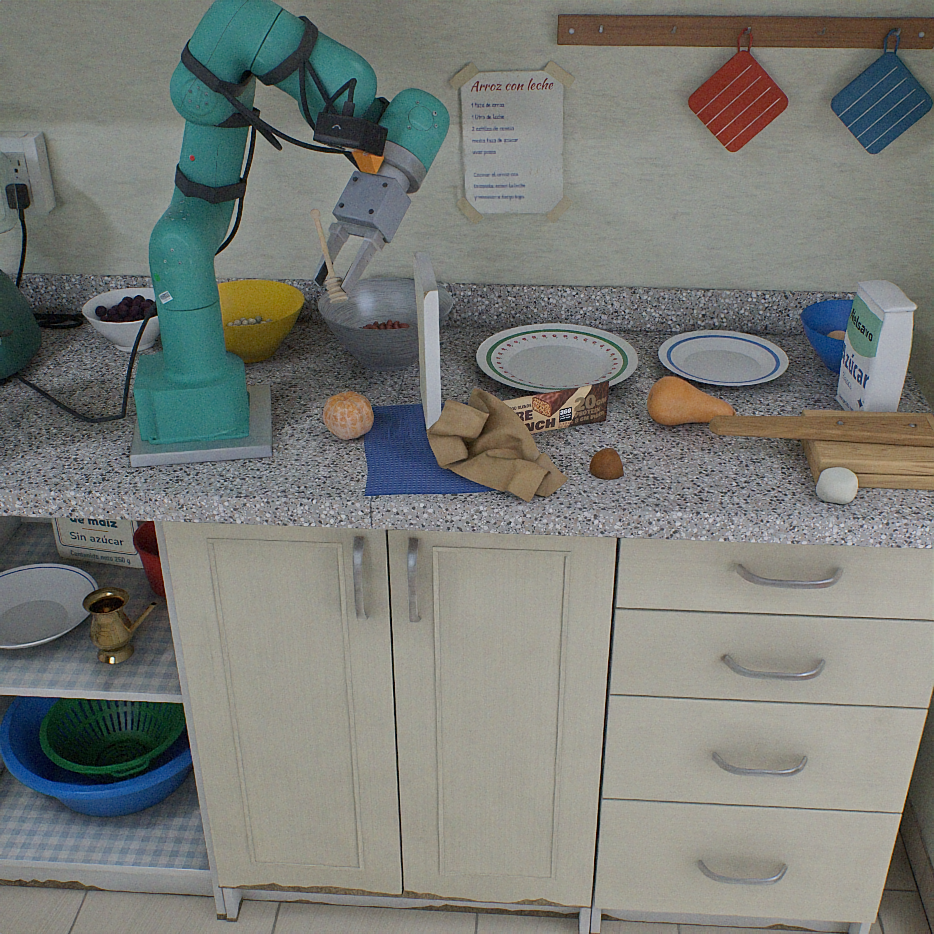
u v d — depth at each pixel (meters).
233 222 1.899
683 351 1.831
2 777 2.143
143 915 2.027
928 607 1.577
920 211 1.816
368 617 1.637
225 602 1.654
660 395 1.614
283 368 1.812
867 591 1.571
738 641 1.626
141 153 1.854
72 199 1.900
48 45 1.781
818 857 1.821
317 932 1.996
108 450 1.600
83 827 2.042
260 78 1.386
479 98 1.770
